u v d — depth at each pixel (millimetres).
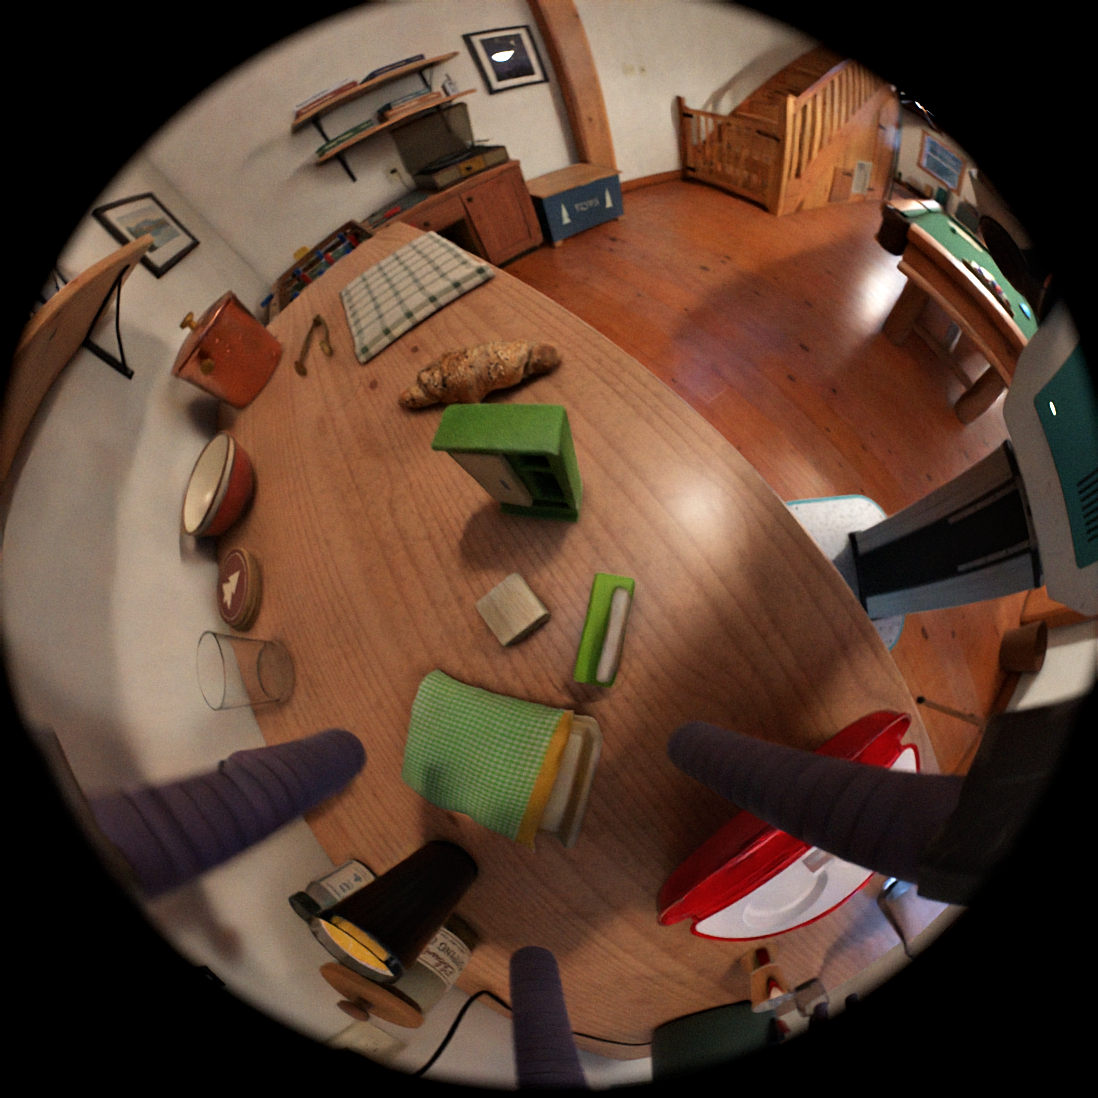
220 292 665
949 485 367
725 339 1311
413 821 225
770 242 1451
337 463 345
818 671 196
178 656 231
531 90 852
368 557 301
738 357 1274
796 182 1213
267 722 283
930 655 763
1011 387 108
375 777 243
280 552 335
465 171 1056
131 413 254
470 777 195
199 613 297
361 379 378
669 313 1409
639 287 1496
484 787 190
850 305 1220
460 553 281
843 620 200
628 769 210
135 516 237
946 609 781
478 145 1068
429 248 442
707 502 249
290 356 463
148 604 217
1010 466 190
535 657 247
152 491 283
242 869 121
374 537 306
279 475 372
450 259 409
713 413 1232
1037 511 94
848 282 1260
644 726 217
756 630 217
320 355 429
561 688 237
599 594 209
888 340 1118
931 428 963
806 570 218
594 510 267
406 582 285
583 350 311
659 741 211
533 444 166
